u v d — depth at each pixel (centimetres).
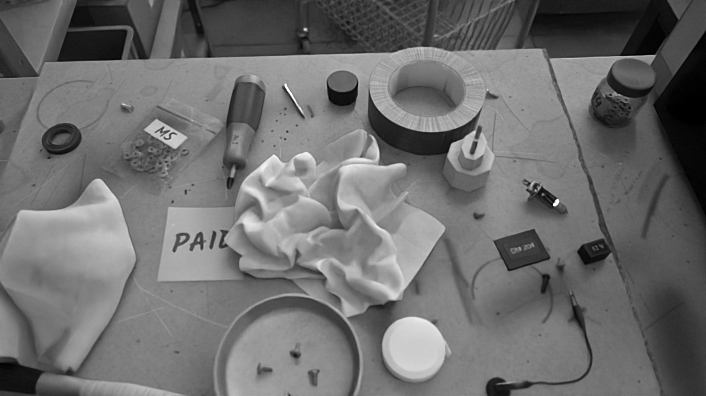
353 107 59.1
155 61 62.6
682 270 51.2
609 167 57.6
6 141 58.7
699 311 49.0
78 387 41.2
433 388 43.2
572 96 63.1
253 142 56.3
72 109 58.5
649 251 52.3
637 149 59.0
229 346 43.1
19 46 73.8
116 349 44.6
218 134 56.9
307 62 62.7
